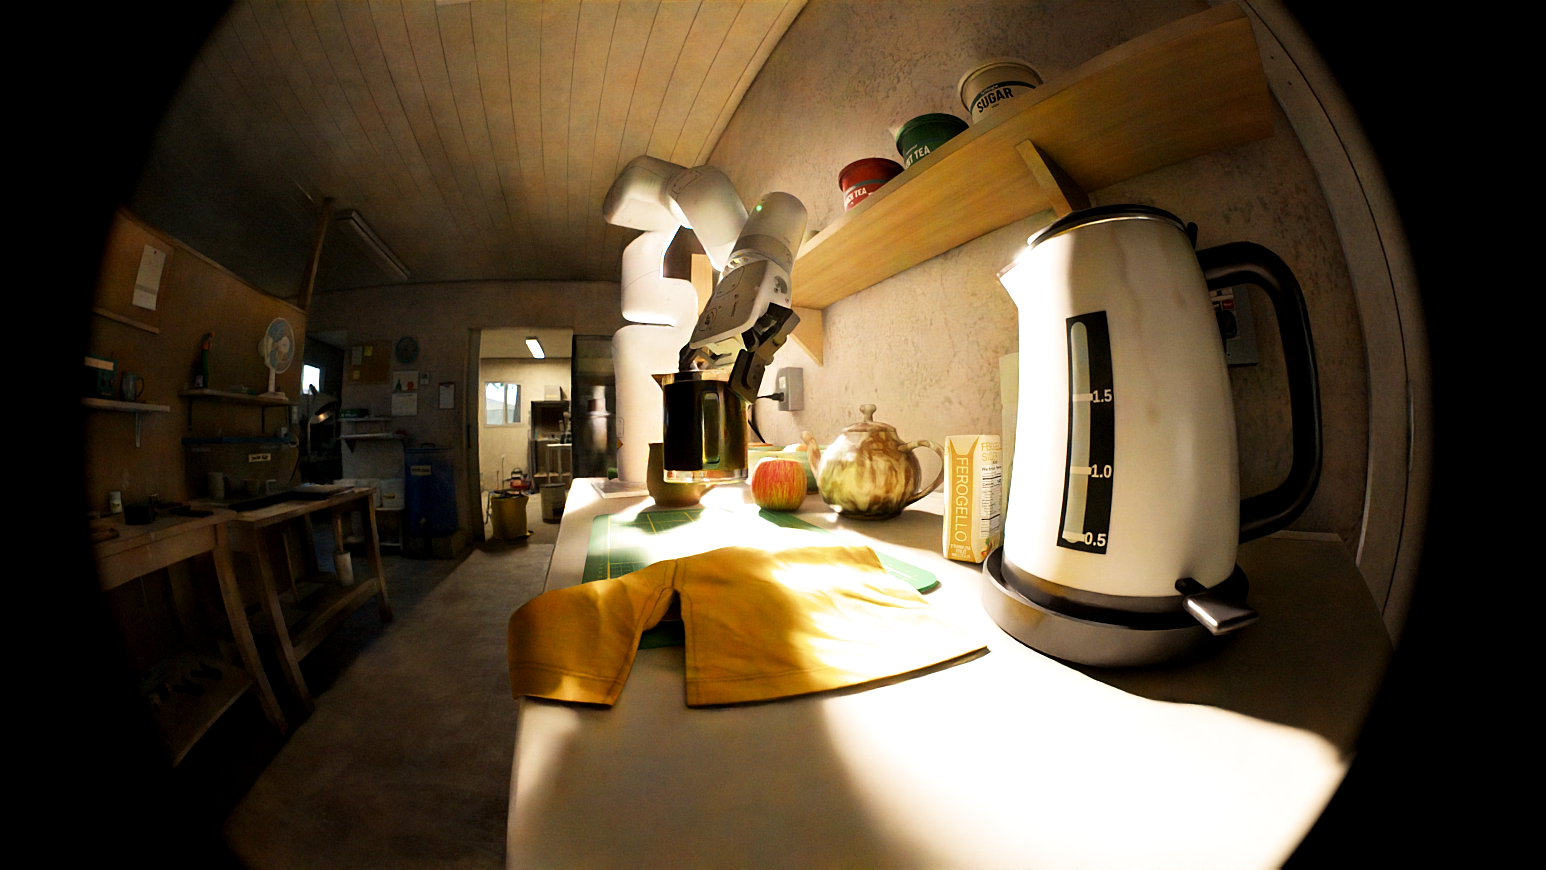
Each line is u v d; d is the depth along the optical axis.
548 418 6.900
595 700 0.132
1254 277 0.092
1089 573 0.136
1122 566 0.123
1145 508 0.120
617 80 1.243
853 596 0.223
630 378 0.730
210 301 0.510
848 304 0.878
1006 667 0.141
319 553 2.085
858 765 0.100
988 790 0.076
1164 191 0.258
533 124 1.403
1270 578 0.106
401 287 2.781
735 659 0.170
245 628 0.432
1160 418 0.118
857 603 0.218
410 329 2.848
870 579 0.253
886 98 0.678
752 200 1.362
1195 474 0.106
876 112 0.715
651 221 0.737
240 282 0.692
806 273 0.718
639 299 0.746
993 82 0.299
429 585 2.065
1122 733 0.076
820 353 0.948
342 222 1.480
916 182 0.404
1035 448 0.181
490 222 2.209
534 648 0.153
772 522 0.461
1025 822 0.059
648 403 0.740
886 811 0.078
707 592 0.223
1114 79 0.164
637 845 0.067
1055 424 0.166
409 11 0.513
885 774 0.094
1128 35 0.200
